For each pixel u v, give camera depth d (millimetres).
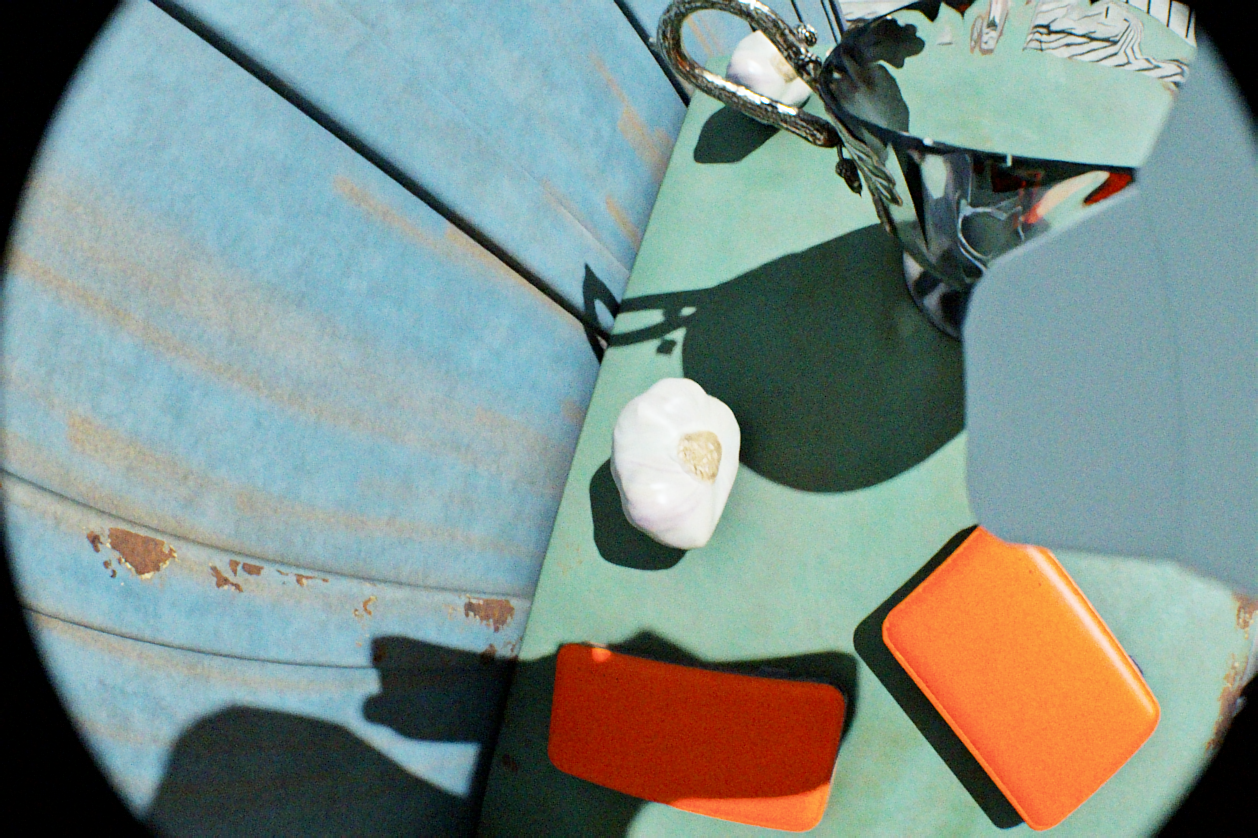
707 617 223
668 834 189
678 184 318
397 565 204
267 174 132
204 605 118
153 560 101
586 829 206
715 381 261
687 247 297
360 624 179
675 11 145
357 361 180
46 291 64
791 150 286
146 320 102
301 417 161
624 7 273
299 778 145
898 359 220
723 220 291
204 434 126
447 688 230
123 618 87
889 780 158
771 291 262
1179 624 113
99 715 68
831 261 251
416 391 207
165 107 87
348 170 160
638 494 197
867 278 239
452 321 219
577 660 226
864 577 198
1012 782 120
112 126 71
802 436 231
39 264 59
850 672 186
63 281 70
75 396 79
